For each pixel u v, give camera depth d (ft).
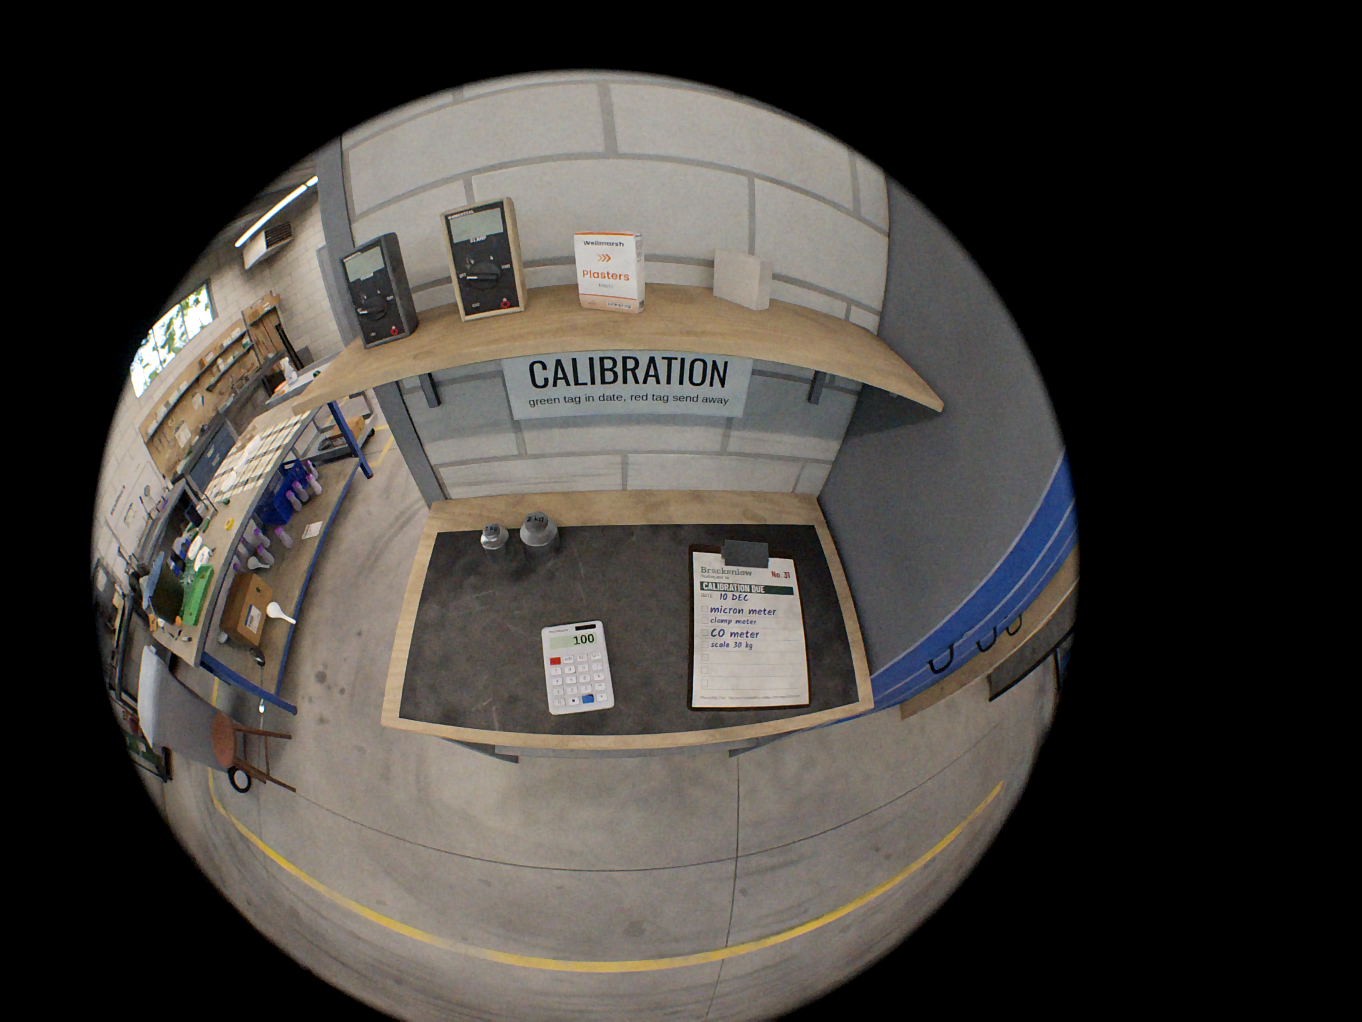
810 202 0.765
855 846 2.910
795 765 3.929
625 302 1.096
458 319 1.278
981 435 0.728
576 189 0.984
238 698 4.664
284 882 2.496
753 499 2.576
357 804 3.869
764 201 0.876
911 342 1.044
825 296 1.281
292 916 1.927
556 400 2.063
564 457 2.470
